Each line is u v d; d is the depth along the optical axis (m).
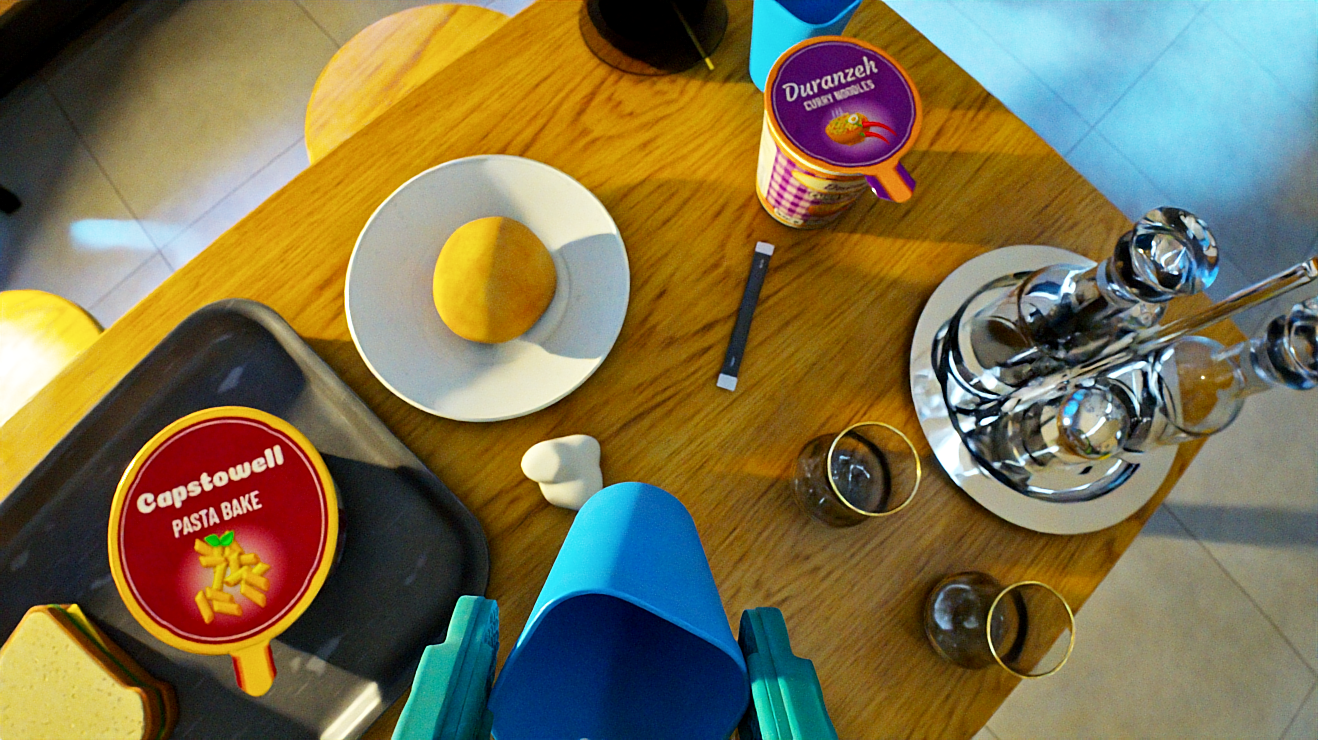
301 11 1.672
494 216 0.511
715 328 0.501
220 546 0.398
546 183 0.508
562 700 0.227
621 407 0.484
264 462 0.412
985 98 0.559
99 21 1.512
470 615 0.199
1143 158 1.650
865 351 0.501
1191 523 1.425
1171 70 1.726
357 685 0.430
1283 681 1.342
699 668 0.231
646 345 0.496
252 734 0.419
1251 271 1.585
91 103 1.593
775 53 0.498
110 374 0.477
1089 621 1.368
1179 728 1.316
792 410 0.488
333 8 1.676
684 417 0.484
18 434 0.463
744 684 0.192
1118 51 1.732
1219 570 1.401
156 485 0.405
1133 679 1.340
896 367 0.499
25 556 0.439
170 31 1.650
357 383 0.482
